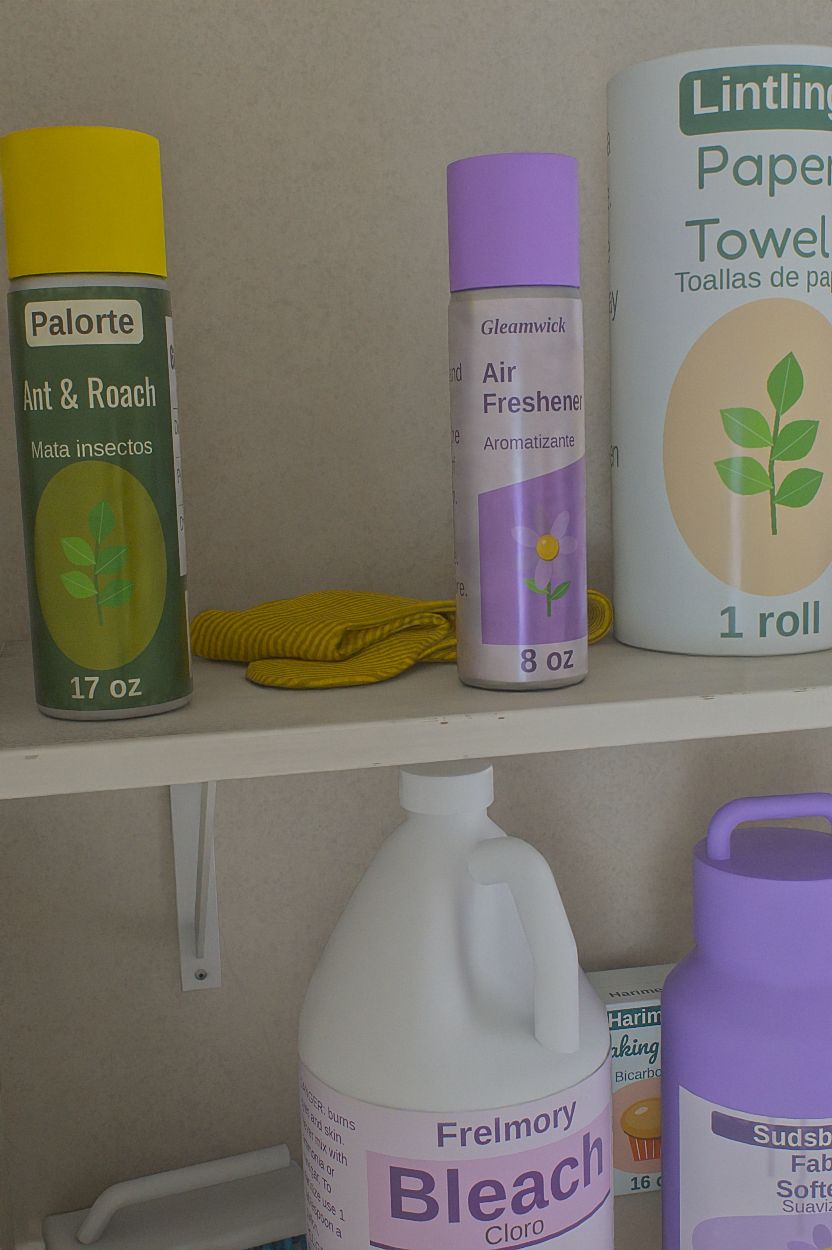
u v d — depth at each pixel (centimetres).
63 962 83.3
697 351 65.8
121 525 56.7
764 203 64.1
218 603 82.3
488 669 61.2
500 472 59.6
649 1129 84.7
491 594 60.6
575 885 89.7
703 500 66.7
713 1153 67.4
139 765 54.5
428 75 80.7
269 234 80.1
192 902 84.1
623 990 85.1
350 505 83.2
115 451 56.3
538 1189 62.6
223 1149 87.1
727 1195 67.1
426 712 57.6
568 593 60.8
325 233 80.7
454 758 57.2
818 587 67.4
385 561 84.1
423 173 81.4
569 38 82.2
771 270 64.5
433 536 84.6
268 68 78.8
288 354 81.2
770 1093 65.4
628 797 89.7
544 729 57.9
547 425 59.3
